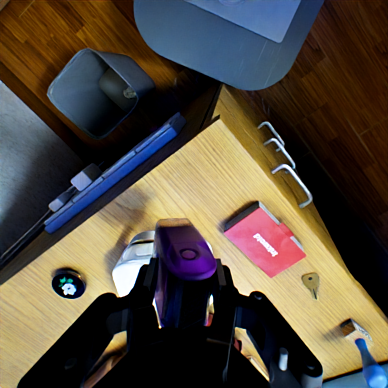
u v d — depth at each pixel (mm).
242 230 318
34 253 443
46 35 992
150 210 336
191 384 111
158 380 105
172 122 445
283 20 661
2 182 757
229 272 199
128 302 159
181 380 112
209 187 322
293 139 1086
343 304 373
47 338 418
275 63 705
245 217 313
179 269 180
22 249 695
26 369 444
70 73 810
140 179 323
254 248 326
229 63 710
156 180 321
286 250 325
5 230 690
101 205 357
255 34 684
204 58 708
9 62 1030
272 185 318
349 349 401
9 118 906
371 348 398
